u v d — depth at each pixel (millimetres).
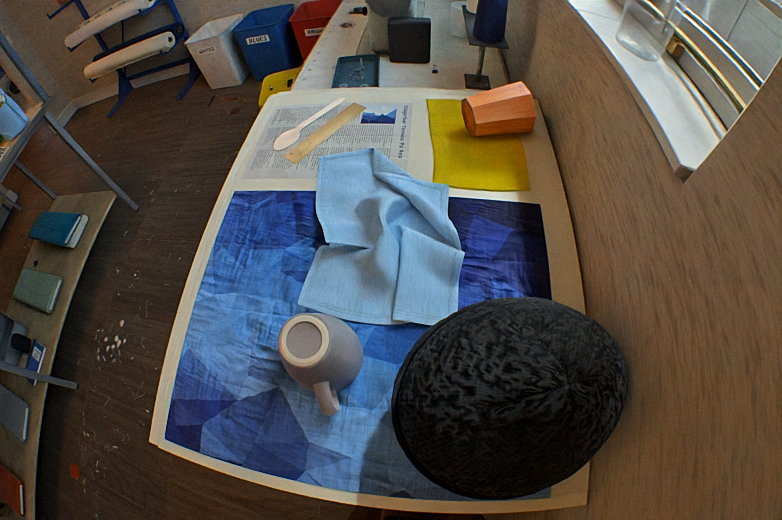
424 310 344
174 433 296
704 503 108
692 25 212
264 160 469
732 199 133
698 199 168
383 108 505
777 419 77
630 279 262
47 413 1047
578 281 351
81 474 920
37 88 735
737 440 102
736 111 178
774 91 81
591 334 188
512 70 687
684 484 134
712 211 154
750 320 114
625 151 268
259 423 302
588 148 351
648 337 223
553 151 445
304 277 375
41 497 814
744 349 116
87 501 859
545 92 486
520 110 405
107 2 1509
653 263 226
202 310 363
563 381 156
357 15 918
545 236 381
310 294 363
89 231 1311
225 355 337
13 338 912
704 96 221
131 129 2027
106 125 2153
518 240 379
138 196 1650
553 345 177
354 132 481
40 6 1261
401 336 338
